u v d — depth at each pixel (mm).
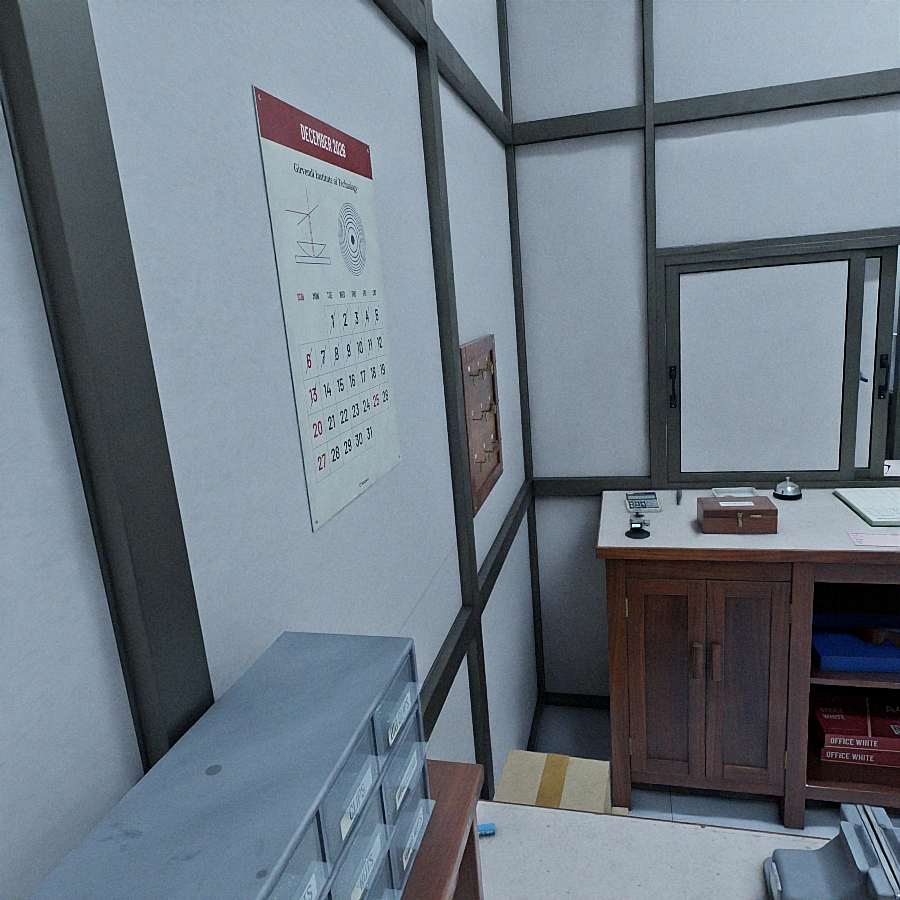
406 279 1199
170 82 583
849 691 2342
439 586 1359
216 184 646
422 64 1286
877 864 814
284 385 764
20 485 431
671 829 1046
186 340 596
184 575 546
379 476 1041
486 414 1712
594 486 2440
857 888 816
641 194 2197
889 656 1991
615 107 2155
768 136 2073
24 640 431
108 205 475
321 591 843
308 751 495
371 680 581
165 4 579
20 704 427
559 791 1361
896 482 2195
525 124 2208
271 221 741
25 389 436
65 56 441
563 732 2525
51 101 429
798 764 1954
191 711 551
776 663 1902
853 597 2263
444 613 1390
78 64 452
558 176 2245
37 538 442
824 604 2292
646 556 1891
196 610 560
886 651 2017
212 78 643
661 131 2140
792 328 2171
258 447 708
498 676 1925
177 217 588
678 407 2310
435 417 1359
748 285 2173
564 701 2677
